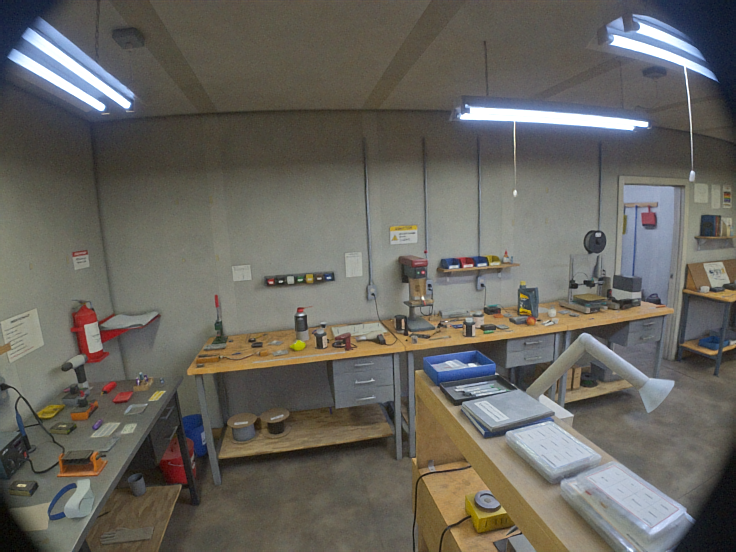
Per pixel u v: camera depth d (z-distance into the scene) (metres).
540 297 3.330
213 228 2.724
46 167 1.910
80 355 1.906
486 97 1.675
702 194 3.535
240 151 2.669
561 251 3.293
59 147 2.042
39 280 1.820
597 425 2.793
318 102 2.544
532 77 2.148
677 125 3.155
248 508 2.181
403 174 2.915
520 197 3.130
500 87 2.345
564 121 1.854
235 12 1.320
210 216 2.707
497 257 3.064
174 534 1.953
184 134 2.577
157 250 2.676
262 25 1.443
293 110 2.687
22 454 1.215
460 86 2.325
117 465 1.263
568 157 3.154
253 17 1.373
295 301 2.927
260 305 2.883
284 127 2.696
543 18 1.426
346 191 2.857
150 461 1.671
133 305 2.707
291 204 2.798
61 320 2.000
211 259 2.759
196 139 2.598
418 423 1.241
